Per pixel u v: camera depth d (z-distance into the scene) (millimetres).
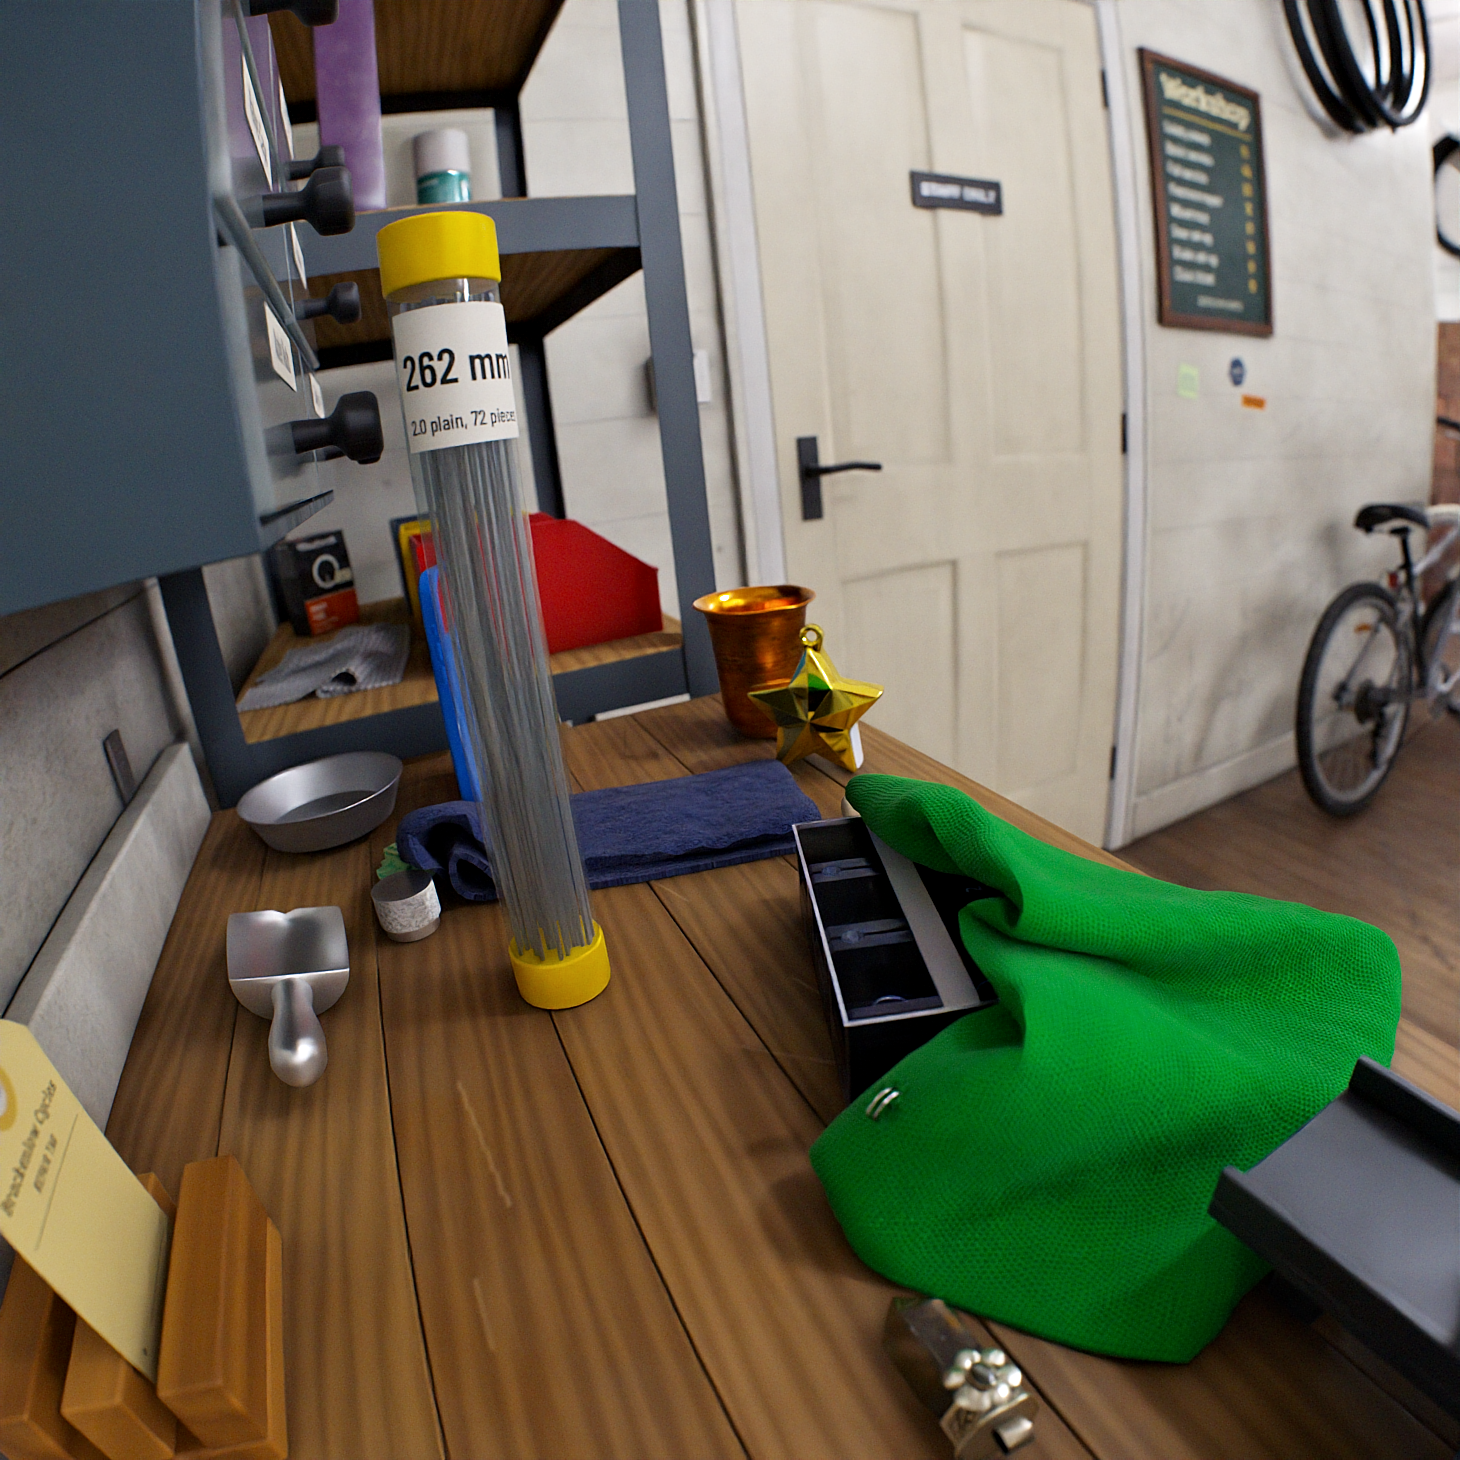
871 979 281
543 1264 216
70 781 353
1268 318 1823
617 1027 318
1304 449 2041
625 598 726
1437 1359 116
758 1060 294
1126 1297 182
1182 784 2163
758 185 1263
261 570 1098
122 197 139
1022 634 1781
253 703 662
